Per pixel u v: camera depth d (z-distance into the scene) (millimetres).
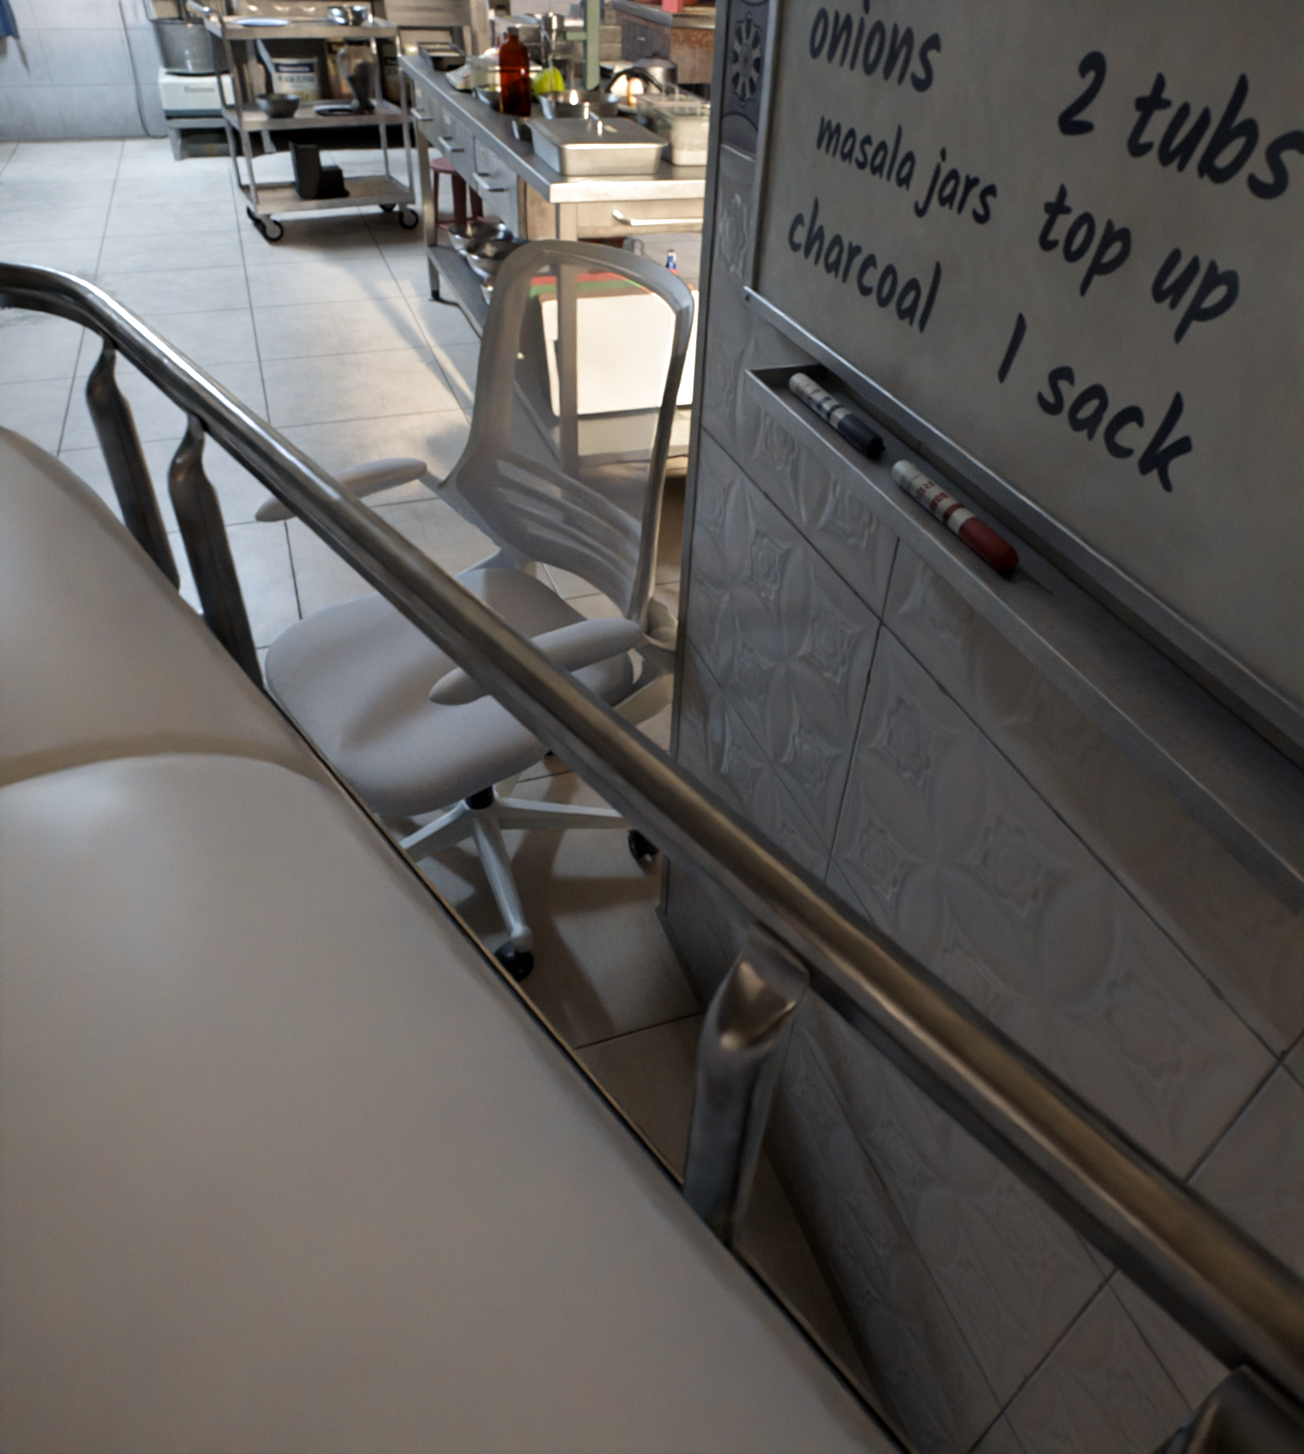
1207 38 469
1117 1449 775
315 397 3381
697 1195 335
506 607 1677
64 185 5442
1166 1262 202
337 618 1621
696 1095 305
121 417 623
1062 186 572
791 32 809
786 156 855
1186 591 546
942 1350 1037
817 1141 1265
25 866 305
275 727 436
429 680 1527
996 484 673
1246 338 482
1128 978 667
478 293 3618
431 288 4159
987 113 617
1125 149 526
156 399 3315
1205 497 523
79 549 486
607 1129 305
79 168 5757
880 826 955
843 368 827
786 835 1174
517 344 1531
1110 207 543
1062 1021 744
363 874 354
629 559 1429
